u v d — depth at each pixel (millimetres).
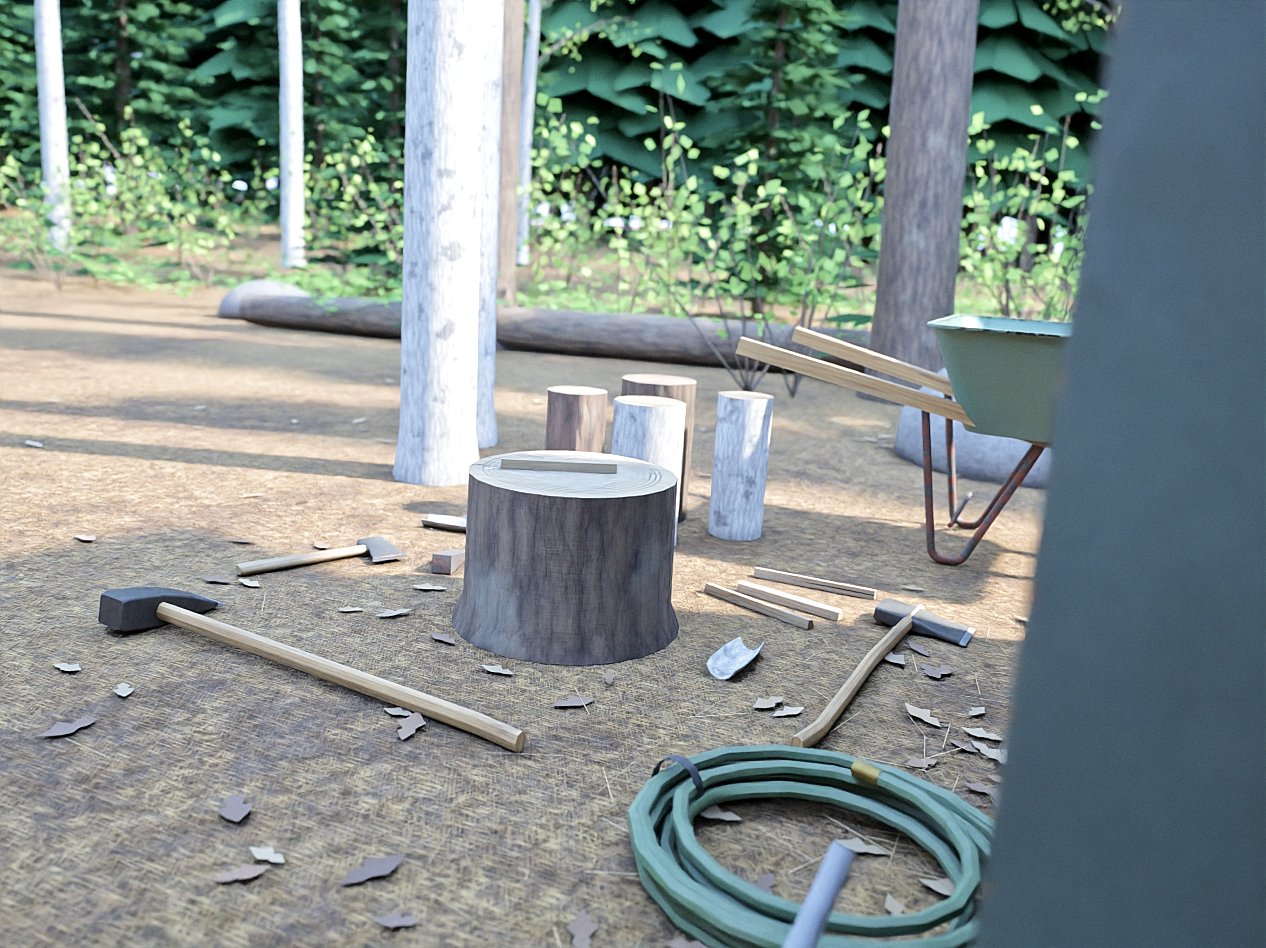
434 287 2989
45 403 4001
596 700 1721
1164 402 448
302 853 1253
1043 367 2382
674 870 1159
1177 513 451
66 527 2470
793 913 1104
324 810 1348
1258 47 410
